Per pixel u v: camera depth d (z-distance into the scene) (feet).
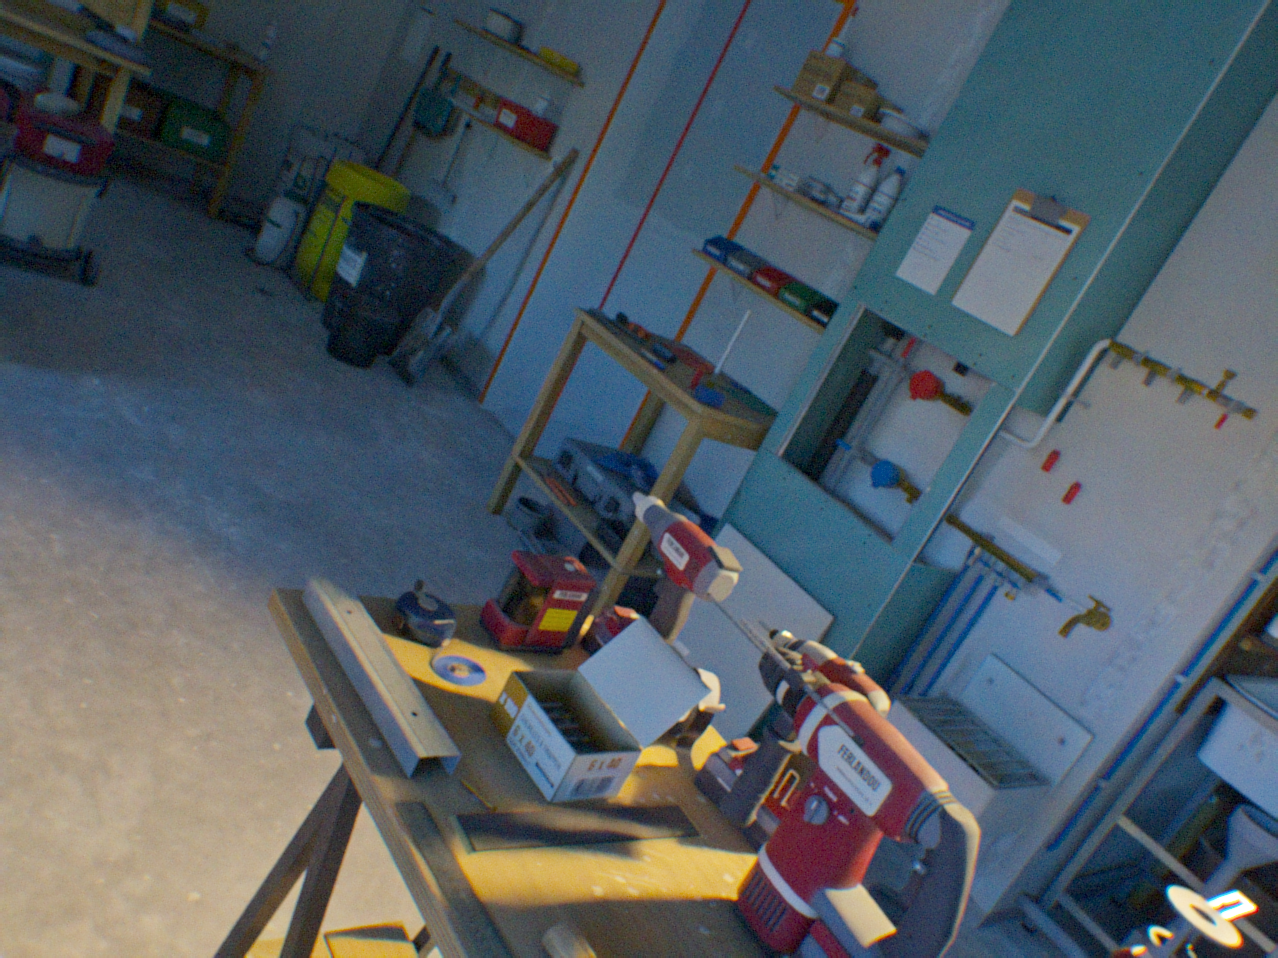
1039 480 9.265
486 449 14.192
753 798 3.476
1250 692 9.057
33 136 11.460
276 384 12.742
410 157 18.512
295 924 3.754
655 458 12.874
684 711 3.643
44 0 11.631
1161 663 8.324
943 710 9.333
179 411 10.838
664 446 12.787
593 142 14.682
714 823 3.808
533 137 15.080
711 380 10.894
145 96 16.643
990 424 8.689
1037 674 9.037
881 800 3.007
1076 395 9.095
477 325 16.186
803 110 11.900
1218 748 8.738
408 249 14.934
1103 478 8.858
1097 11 8.511
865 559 9.392
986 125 9.110
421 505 11.576
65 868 5.445
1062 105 8.619
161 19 16.112
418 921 6.245
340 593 3.832
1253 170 8.336
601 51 14.843
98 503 8.616
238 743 6.876
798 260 11.643
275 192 17.758
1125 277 8.523
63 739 6.210
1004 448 9.548
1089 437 8.994
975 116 9.203
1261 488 7.986
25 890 5.228
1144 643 8.429
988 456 9.651
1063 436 9.162
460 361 16.397
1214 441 8.267
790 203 11.847
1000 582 9.142
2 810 5.578
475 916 2.847
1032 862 8.969
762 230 12.102
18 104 10.509
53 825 5.644
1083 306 8.418
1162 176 8.052
